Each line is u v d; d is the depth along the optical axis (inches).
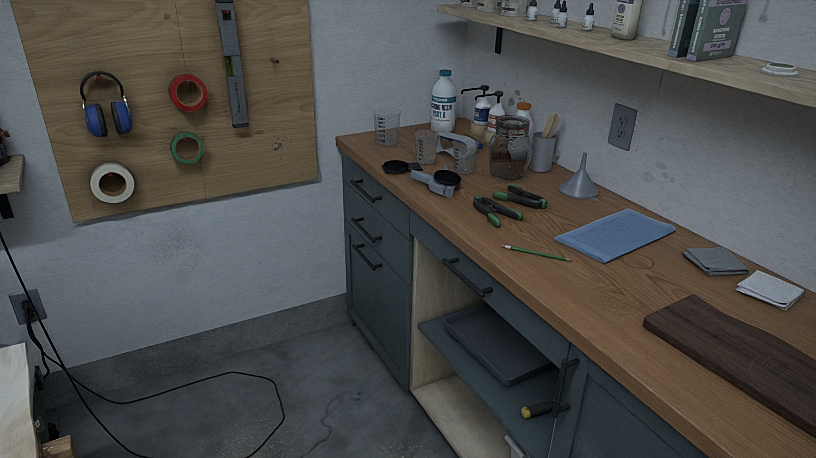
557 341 49.53
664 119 61.25
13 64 64.56
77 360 83.02
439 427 77.74
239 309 92.13
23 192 70.51
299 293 96.29
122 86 67.35
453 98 85.72
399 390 88.78
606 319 46.96
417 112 91.98
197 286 86.93
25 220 71.95
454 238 60.02
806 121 48.84
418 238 69.64
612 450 46.58
